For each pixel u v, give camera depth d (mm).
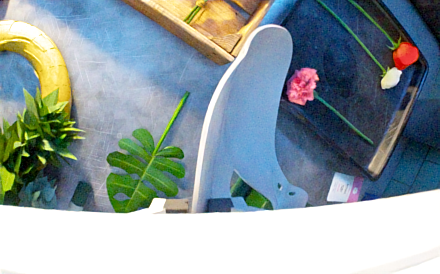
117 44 428
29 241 50
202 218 70
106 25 418
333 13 491
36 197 347
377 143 572
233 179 509
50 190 363
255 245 55
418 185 1523
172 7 430
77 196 428
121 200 469
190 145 481
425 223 55
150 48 441
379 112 561
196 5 420
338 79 523
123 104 446
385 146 559
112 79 435
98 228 61
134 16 426
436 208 63
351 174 571
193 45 436
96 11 410
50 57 366
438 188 1370
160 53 446
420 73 553
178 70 457
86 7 404
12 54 385
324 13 496
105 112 441
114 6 415
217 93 99
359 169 526
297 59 497
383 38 537
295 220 67
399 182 1681
